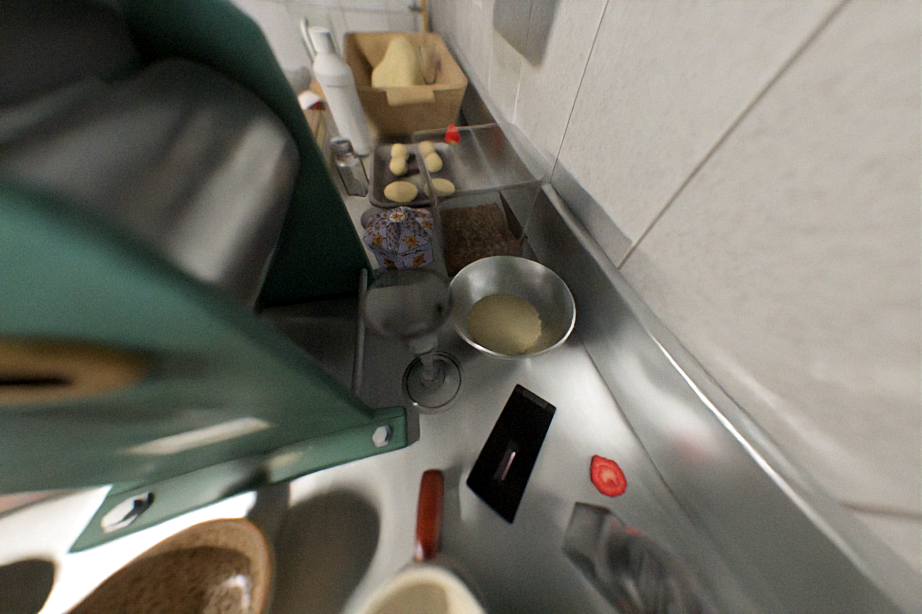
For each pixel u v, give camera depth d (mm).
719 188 189
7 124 148
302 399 173
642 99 237
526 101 441
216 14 173
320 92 812
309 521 232
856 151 145
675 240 220
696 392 201
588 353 325
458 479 246
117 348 100
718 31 189
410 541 223
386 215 404
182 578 203
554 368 313
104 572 227
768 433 190
